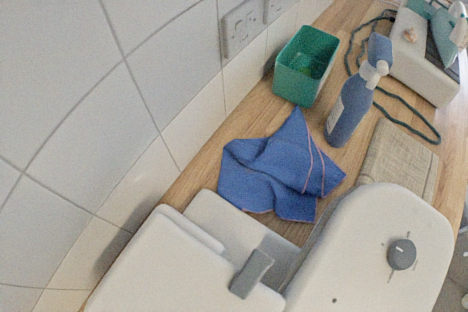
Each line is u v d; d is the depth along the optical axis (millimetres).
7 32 104
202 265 253
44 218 226
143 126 321
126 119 284
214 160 512
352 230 289
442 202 461
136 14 206
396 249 261
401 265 251
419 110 568
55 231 251
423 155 507
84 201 283
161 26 245
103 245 371
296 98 545
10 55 117
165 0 225
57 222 250
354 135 534
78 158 242
